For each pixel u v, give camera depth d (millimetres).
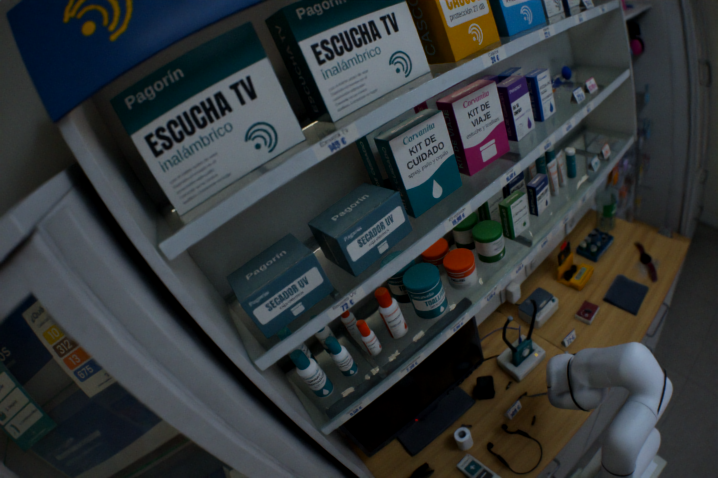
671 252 1034
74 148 326
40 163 492
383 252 638
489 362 1083
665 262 1021
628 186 1462
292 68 538
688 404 1178
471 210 672
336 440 818
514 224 877
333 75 514
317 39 483
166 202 581
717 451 868
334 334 894
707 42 1205
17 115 438
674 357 1422
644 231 1175
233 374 592
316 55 491
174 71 406
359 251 607
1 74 391
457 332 896
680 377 1317
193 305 460
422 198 681
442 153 668
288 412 607
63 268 246
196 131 448
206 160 468
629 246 1163
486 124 704
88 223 355
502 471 787
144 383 300
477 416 953
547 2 716
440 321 870
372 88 553
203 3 333
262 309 554
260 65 455
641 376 448
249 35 433
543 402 893
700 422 1058
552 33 646
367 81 545
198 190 477
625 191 1402
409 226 656
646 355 459
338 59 509
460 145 704
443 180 691
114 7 285
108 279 282
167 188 456
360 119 499
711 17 1097
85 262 266
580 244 1233
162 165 442
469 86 697
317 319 573
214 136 462
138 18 304
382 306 744
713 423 996
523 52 939
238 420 403
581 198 902
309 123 599
